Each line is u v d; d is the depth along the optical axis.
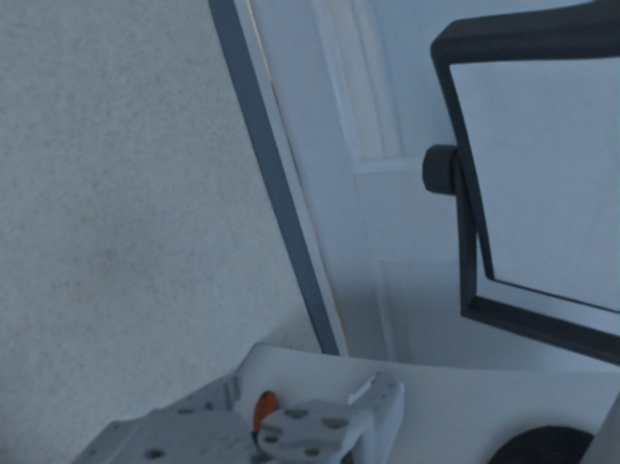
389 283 0.688
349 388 0.382
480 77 0.098
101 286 0.285
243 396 0.406
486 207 0.139
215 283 0.423
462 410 0.315
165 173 0.355
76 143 0.262
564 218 0.114
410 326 0.715
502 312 0.172
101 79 0.279
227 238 0.445
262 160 0.506
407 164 0.539
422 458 0.283
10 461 0.196
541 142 0.100
